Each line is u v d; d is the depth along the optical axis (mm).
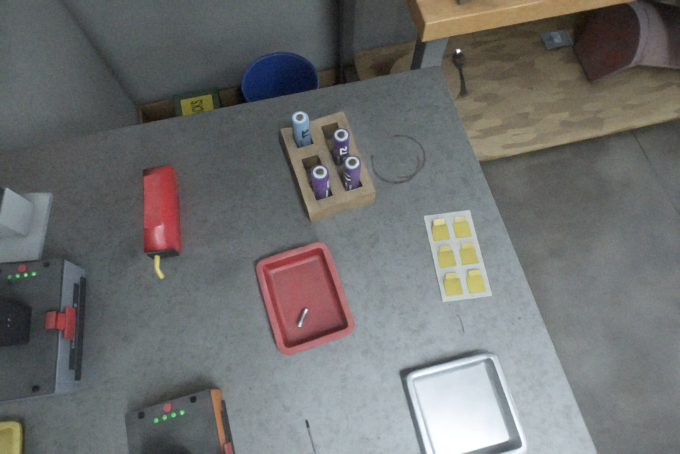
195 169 524
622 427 1245
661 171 1538
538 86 1449
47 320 406
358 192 479
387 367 443
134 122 1465
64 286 434
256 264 481
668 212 1483
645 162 1551
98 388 436
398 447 417
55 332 412
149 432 381
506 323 458
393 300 467
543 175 1533
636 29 1280
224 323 459
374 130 543
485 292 469
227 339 453
